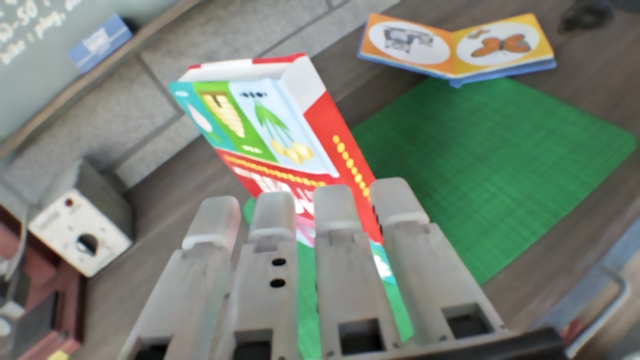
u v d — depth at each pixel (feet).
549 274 0.872
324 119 0.719
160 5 2.016
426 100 1.592
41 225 1.627
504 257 0.959
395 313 0.998
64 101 1.810
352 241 0.361
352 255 0.314
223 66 0.900
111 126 2.254
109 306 1.608
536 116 1.241
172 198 2.022
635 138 0.989
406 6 2.427
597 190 0.952
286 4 2.358
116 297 1.631
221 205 0.433
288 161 0.850
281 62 0.729
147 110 2.307
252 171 1.069
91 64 1.839
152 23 1.852
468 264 0.997
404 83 1.774
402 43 1.652
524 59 1.404
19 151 2.014
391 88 1.793
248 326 0.243
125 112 2.255
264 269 0.307
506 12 1.825
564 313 1.140
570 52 1.390
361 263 0.301
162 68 2.237
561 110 1.203
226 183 1.868
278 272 0.301
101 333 1.498
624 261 1.221
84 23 1.887
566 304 1.108
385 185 0.439
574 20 1.519
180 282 0.297
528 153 1.152
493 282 0.934
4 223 1.729
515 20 1.631
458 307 0.241
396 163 1.409
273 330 0.238
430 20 2.126
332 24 2.531
